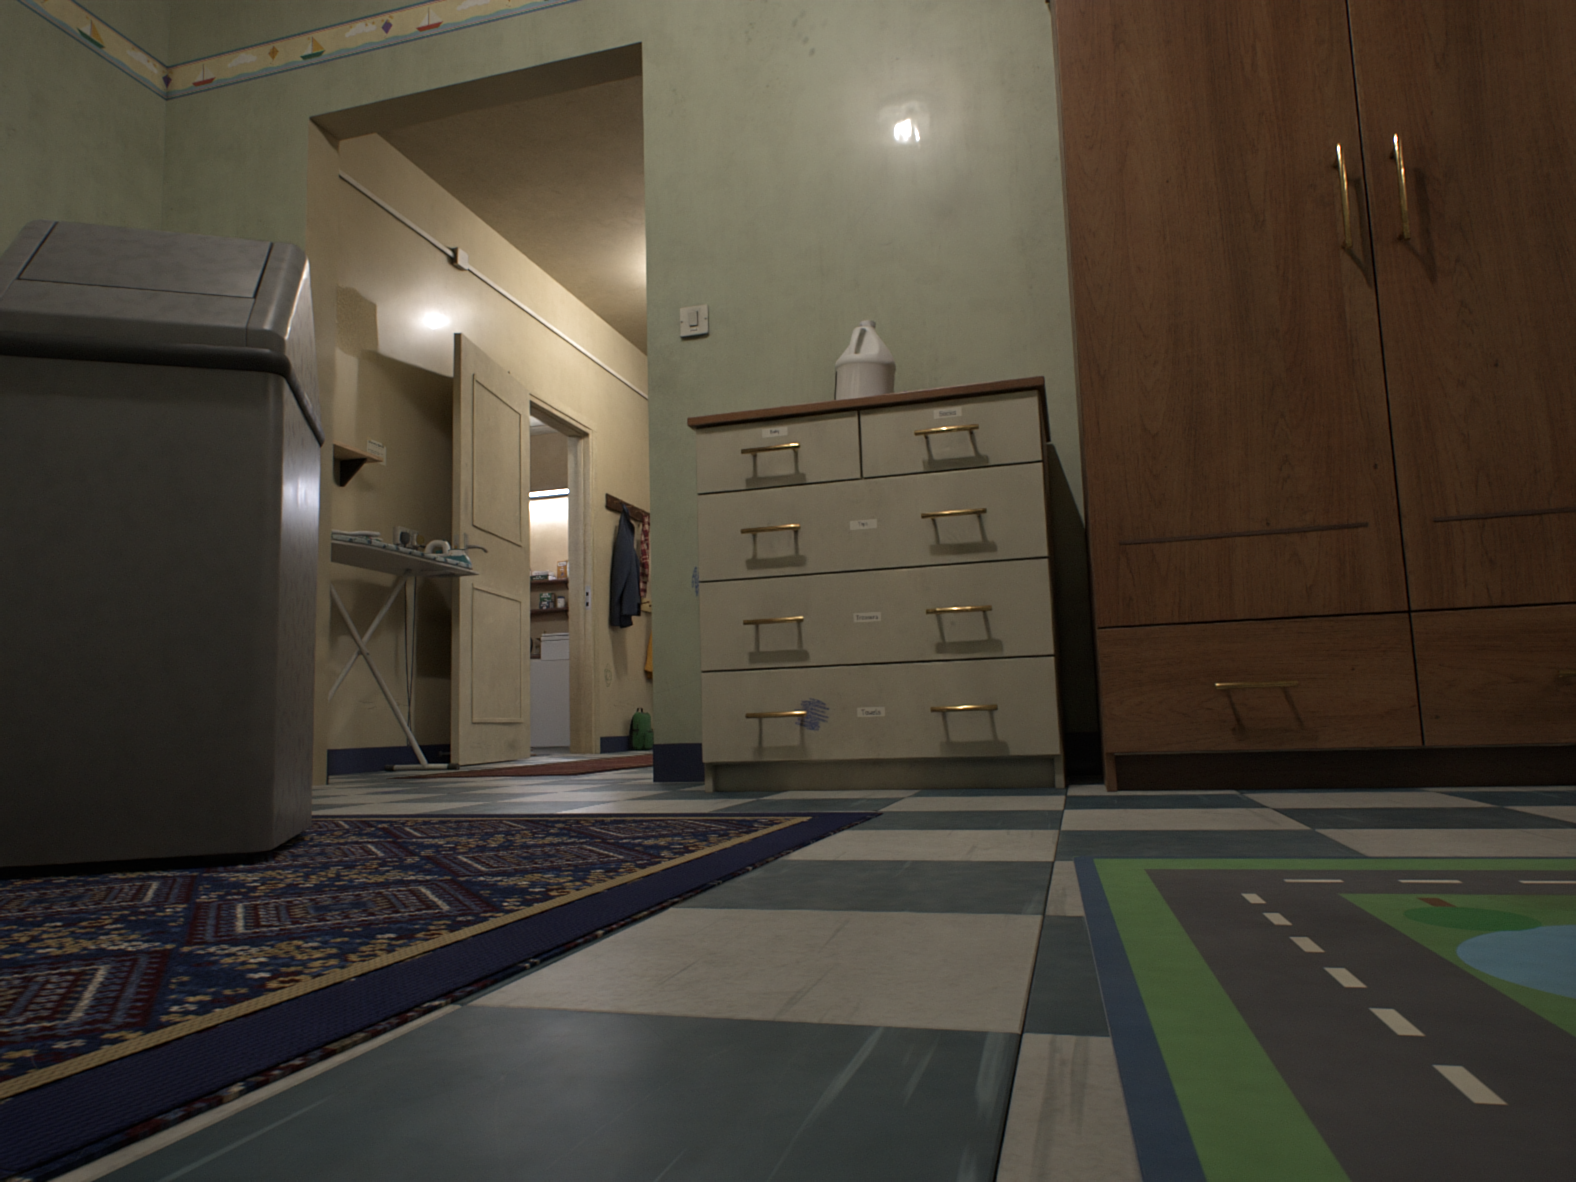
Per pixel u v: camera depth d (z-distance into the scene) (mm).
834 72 2931
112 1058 477
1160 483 1979
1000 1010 525
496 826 1620
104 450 1220
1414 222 1903
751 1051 472
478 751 4904
